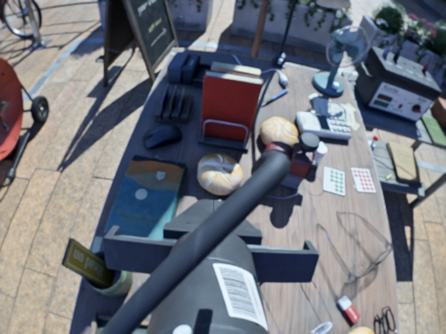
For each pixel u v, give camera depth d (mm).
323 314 485
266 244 558
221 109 600
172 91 790
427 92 913
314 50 2497
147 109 739
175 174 600
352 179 675
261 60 938
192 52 927
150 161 613
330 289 515
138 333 90
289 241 566
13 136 1425
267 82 861
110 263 177
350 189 657
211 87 549
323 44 2414
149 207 551
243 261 144
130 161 608
